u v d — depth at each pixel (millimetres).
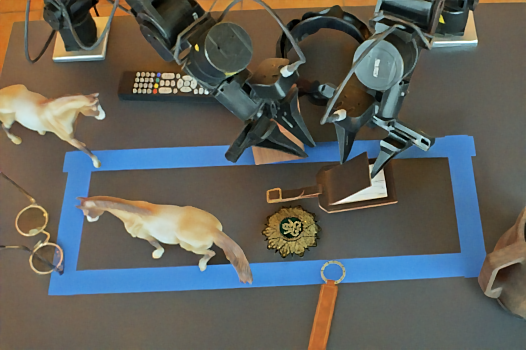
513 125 1184
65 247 1058
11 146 1139
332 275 1051
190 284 1037
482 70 1236
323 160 1142
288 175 1128
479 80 1225
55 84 1199
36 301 1017
